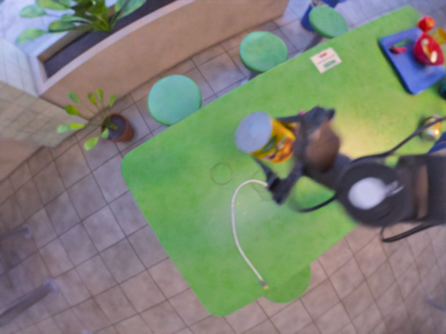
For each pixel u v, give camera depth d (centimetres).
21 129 90.4
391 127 56.0
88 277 119.7
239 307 49.7
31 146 120.5
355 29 60.4
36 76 84.0
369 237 123.8
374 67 58.5
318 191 53.5
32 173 127.7
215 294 50.2
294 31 141.9
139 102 133.9
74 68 84.3
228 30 129.9
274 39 91.8
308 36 141.5
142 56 108.2
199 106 87.5
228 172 54.0
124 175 53.7
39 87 83.2
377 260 121.7
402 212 10.7
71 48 92.7
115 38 86.0
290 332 115.9
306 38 141.3
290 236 52.1
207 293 50.2
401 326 113.8
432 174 12.3
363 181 13.1
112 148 130.2
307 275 79.1
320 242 51.9
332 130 16.1
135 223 124.7
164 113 87.0
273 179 24.4
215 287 50.4
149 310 117.7
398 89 57.8
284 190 25.7
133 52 100.7
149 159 54.3
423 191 12.0
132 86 129.8
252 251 51.6
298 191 53.5
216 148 54.7
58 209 124.9
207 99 134.3
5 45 67.7
